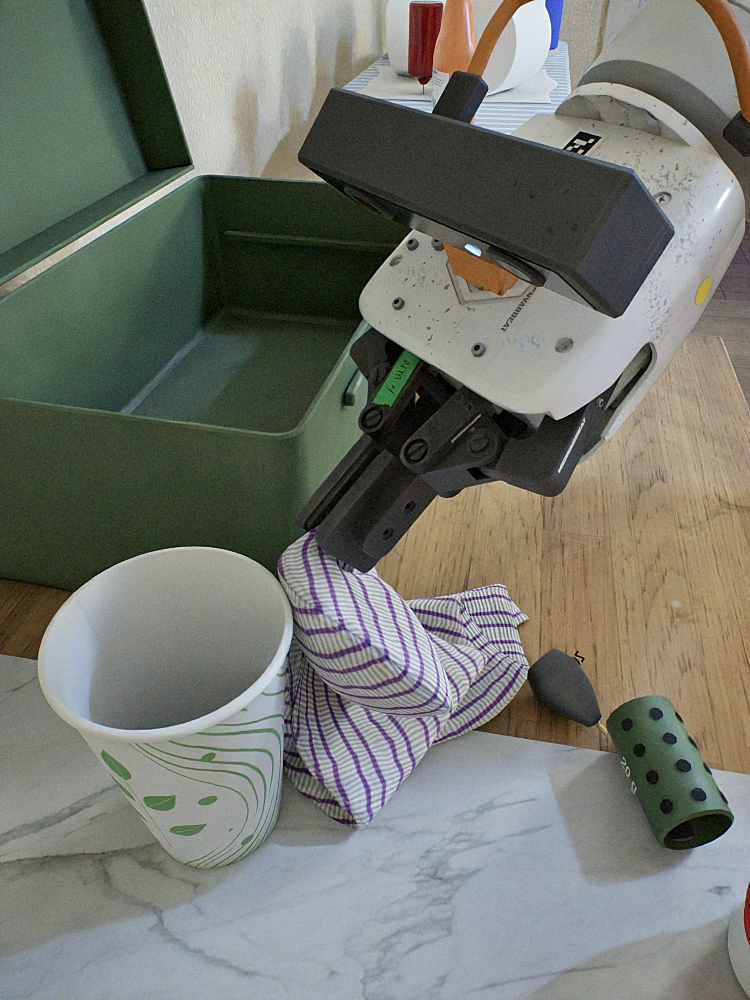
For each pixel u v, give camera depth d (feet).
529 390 0.695
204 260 2.056
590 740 1.070
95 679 0.845
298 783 0.989
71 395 1.559
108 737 0.666
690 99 0.736
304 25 3.923
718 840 0.947
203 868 0.922
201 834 0.844
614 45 0.785
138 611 0.879
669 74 0.727
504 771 1.026
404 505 0.817
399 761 0.972
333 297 2.099
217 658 0.955
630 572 1.344
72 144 1.704
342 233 1.975
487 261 0.699
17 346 1.378
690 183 0.704
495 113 3.293
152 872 0.920
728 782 1.011
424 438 0.795
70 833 0.960
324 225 1.973
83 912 0.884
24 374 1.408
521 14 3.339
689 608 1.273
